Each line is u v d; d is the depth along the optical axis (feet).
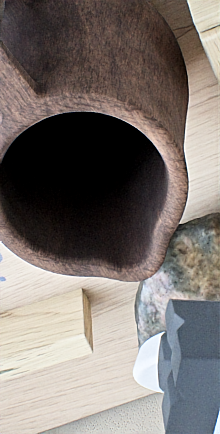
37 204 1.853
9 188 1.798
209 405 0.537
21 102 1.571
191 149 2.297
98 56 1.679
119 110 1.582
